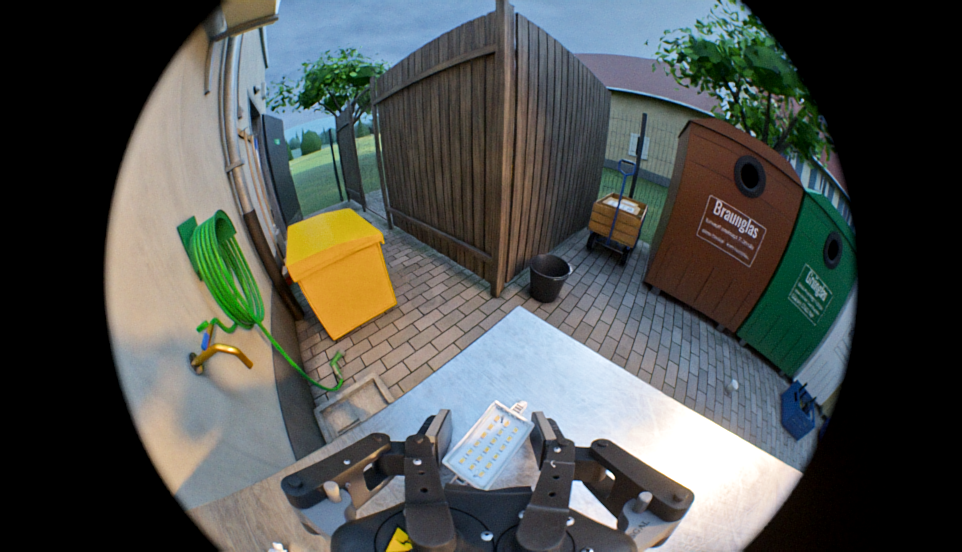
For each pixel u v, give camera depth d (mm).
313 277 902
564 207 1777
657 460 82
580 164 1682
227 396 227
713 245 961
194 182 230
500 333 192
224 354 298
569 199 1790
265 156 1697
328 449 95
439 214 1639
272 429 346
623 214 1581
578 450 73
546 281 1332
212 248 286
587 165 1817
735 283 865
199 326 198
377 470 66
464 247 1531
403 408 133
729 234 824
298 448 399
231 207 600
